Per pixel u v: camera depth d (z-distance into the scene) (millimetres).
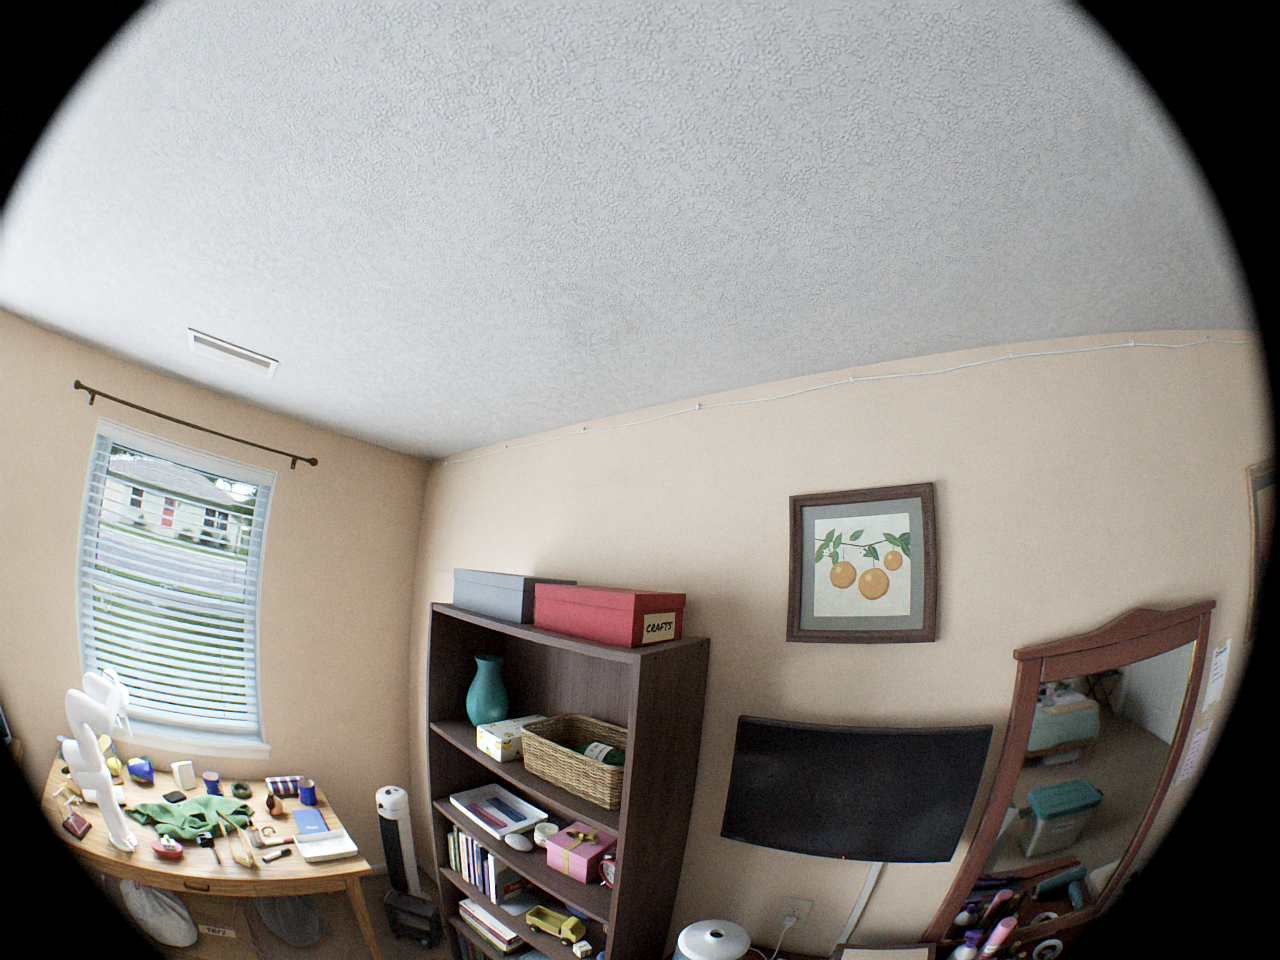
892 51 189
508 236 573
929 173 331
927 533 668
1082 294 368
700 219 519
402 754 1607
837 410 868
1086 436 456
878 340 737
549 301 745
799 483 891
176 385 992
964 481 649
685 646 810
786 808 618
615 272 655
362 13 169
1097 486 424
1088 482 443
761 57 255
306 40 173
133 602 764
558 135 390
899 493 724
